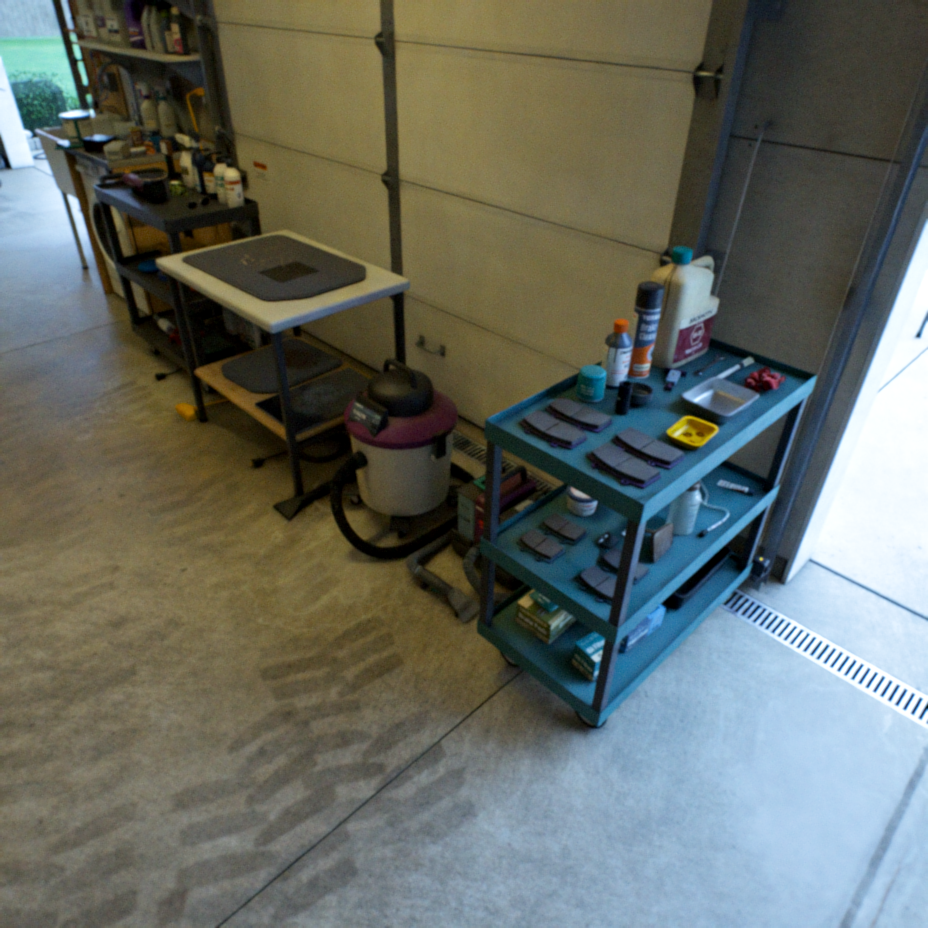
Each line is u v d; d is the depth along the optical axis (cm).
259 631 214.9
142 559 240.2
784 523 219.6
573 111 216.7
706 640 215.0
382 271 265.2
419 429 230.3
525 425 159.5
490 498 169.2
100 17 392.8
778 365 185.3
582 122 215.9
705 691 199.5
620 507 138.3
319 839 163.6
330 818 167.7
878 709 195.6
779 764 181.3
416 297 308.4
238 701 194.1
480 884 156.1
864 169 171.3
